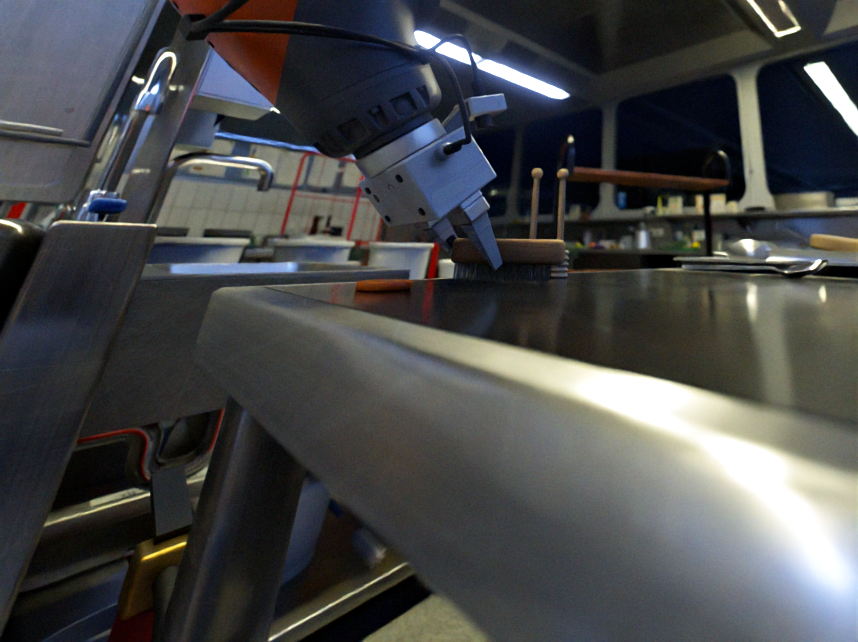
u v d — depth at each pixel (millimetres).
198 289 494
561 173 444
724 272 589
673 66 5364
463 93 6003
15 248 247
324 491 1083
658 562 61
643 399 81
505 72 5260
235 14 248
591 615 65
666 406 77
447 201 289
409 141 303
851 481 53
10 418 232
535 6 4308
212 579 209
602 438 72
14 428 232
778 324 164
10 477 228
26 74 735
